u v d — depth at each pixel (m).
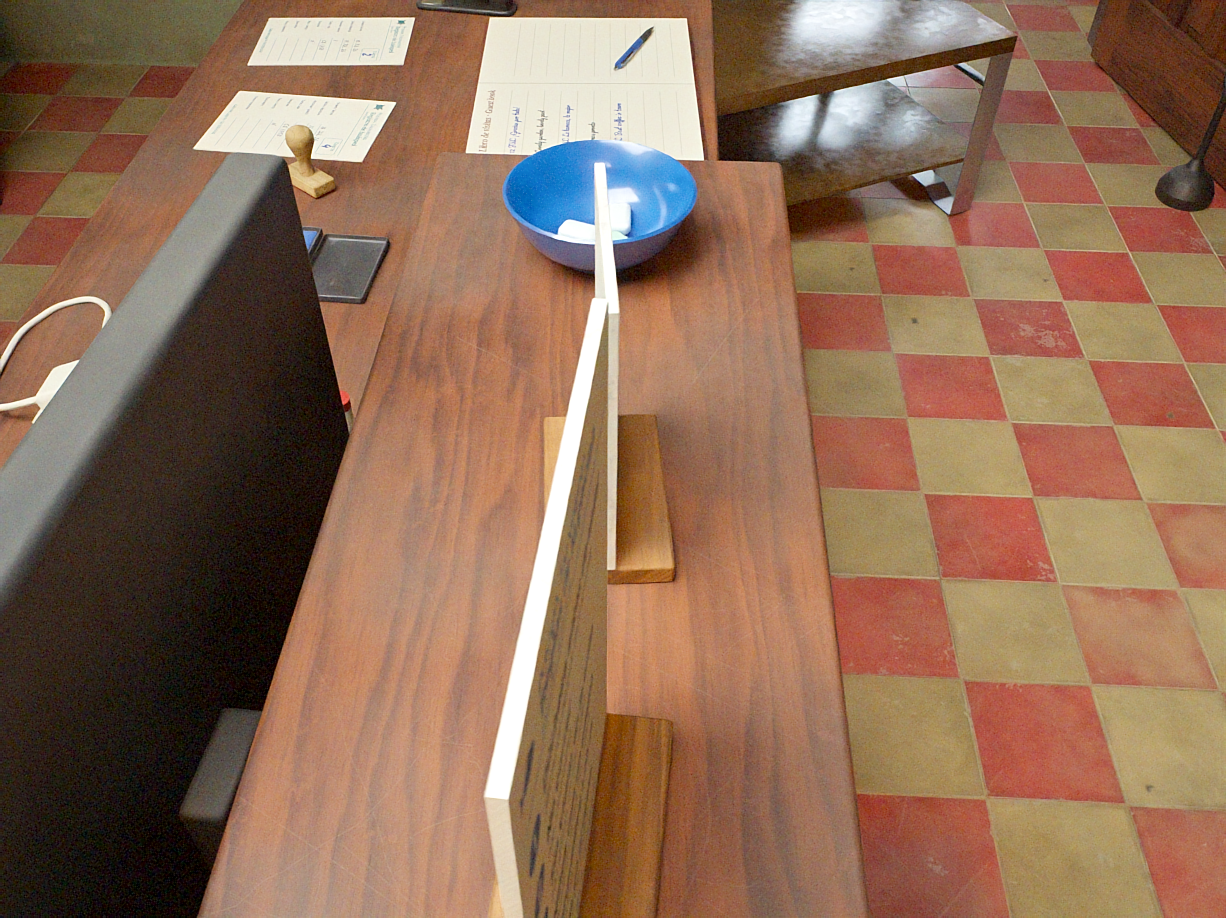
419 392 0.602
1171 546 1.898
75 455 0.404
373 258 1.150
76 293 1.108
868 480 2.006
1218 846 1.512
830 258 2.506
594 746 0.395
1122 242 2.560
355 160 1.294
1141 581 1.842
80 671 0.409
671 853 0.416
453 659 0.478
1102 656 1.734
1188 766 1.598
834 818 0.426
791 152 2.525
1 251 2.503
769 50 2.271
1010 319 2.349
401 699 0.463
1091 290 2.426
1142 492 1.989
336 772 0.439
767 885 0.407
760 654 0.480
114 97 3.036
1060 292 2.420
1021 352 2.270
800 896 0.404
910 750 1.614
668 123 1.331
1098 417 2.131
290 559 0.614
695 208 0.735
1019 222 2.617
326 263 1.143
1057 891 1.466
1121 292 2.421
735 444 0.574
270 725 0.454
